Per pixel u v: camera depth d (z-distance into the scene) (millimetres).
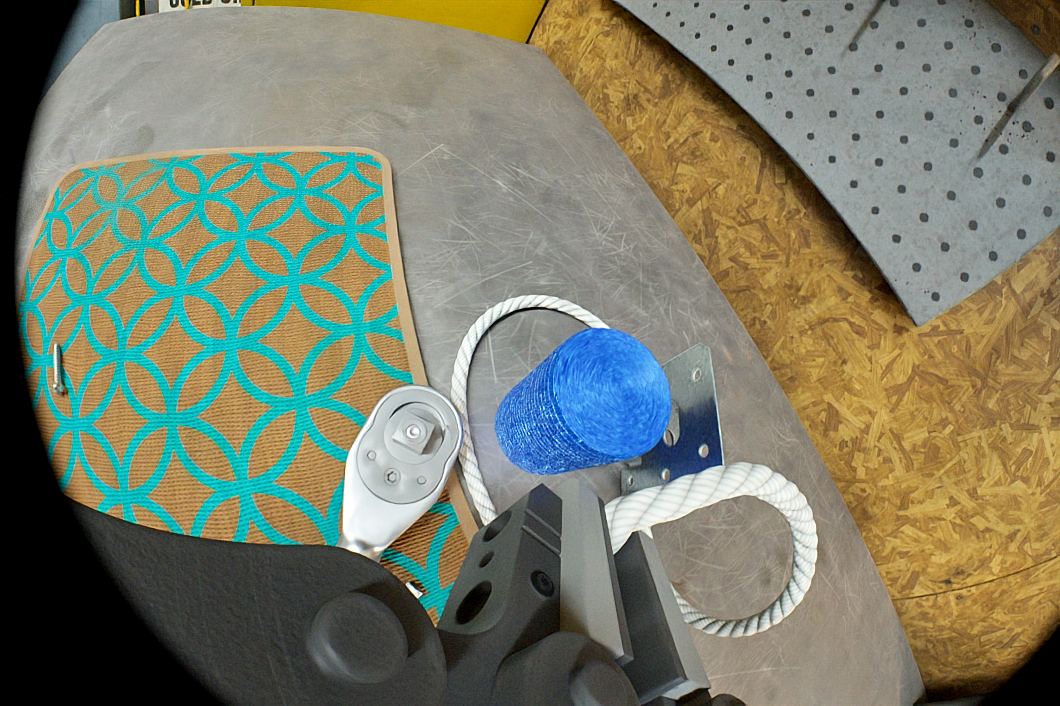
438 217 205
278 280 125
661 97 351
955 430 170
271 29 212
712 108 308
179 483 55
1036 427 117
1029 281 130
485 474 134
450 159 241
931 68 148
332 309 134
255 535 65
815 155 225
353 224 164
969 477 155
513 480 139
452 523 110
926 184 168
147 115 104
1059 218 99
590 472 159
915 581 170
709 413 129
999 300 148
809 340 268
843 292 242
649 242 309
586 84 437
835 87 203
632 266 276
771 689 101
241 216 126
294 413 101
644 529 142
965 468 159
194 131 127
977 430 156
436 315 168
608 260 265
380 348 138
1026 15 90
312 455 97
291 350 114
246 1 228
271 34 209
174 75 127
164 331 78
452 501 116
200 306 94
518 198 254
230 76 162
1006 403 140
